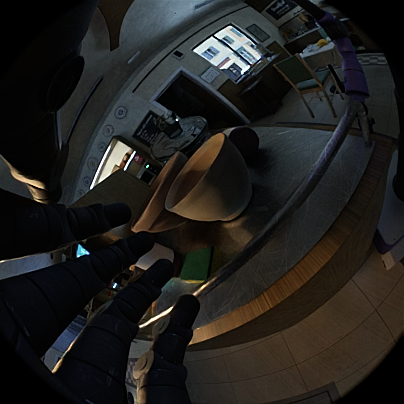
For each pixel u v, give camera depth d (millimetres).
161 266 124
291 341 543
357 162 99
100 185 585
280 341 601
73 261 63
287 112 1946
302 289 115
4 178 501
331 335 365
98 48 705
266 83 1925
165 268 124
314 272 104
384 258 289
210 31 1659
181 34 1639
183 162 350
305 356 385
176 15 937
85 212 86
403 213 200
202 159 306
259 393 327
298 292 116
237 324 134
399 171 196
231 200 201
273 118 2251
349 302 410
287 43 1656
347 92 283
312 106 1441
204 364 831
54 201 67
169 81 2274
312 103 1458
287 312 185
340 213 106
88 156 2634
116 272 95
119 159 2862
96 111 1928
